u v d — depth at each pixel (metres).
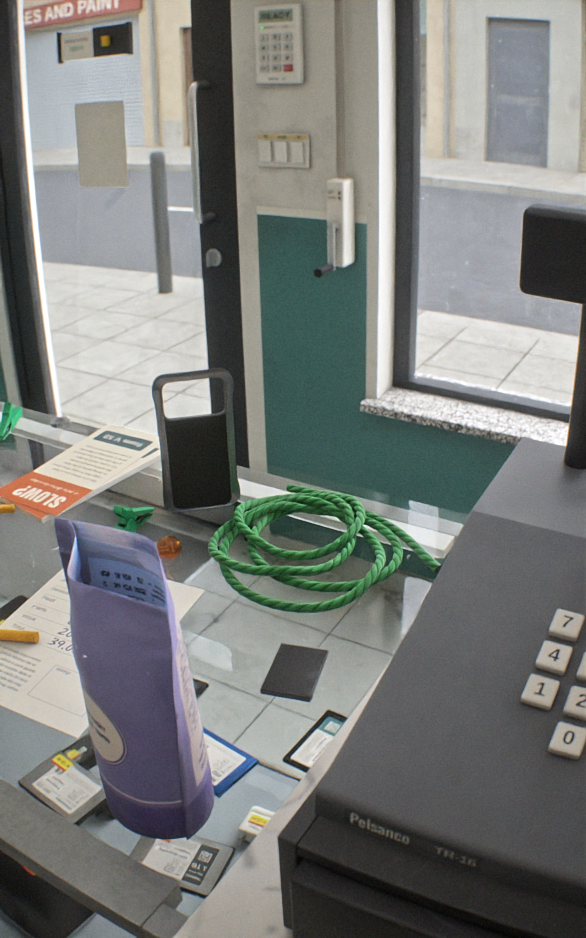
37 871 0.492
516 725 0.400
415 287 2.035
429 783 0.383
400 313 2.055
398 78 1.788
